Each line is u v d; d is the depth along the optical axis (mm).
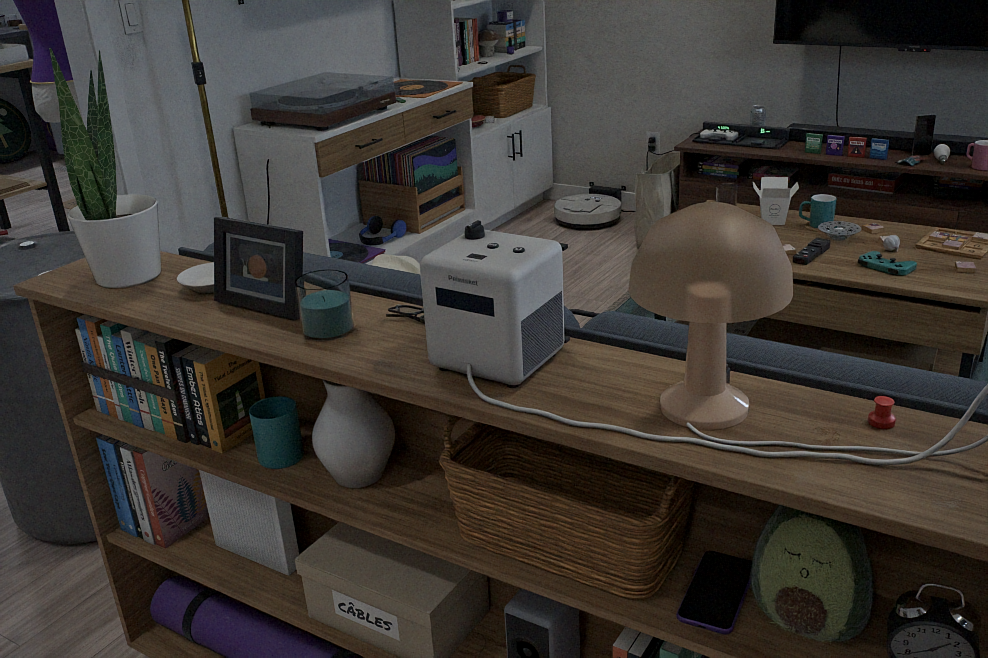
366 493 1558
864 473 1042
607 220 4557
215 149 3161
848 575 1141
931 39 3691
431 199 4029
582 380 1269
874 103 4018
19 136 6472
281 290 1502
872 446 1089
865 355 2950
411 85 3991
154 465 1849
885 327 2774
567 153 4895
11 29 6020
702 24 4270
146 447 1743
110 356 1755
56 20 3197
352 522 1502
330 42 3835
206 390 1643
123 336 1706
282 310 1499
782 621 1221
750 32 4172
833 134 3956
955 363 2951
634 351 1338
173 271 1726
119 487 1908
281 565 1814
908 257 2900
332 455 1518
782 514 1171
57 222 4782
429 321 1275
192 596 2039
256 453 1688
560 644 1475
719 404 1149
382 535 1474
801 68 4118
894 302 2732
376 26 4057
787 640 1213
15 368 2272
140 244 1642
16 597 2351
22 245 2511
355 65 3989
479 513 1372
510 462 1505
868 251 2962
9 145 6408
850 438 1107
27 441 2360
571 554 1309
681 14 4302
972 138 3723
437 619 1536
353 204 4112
